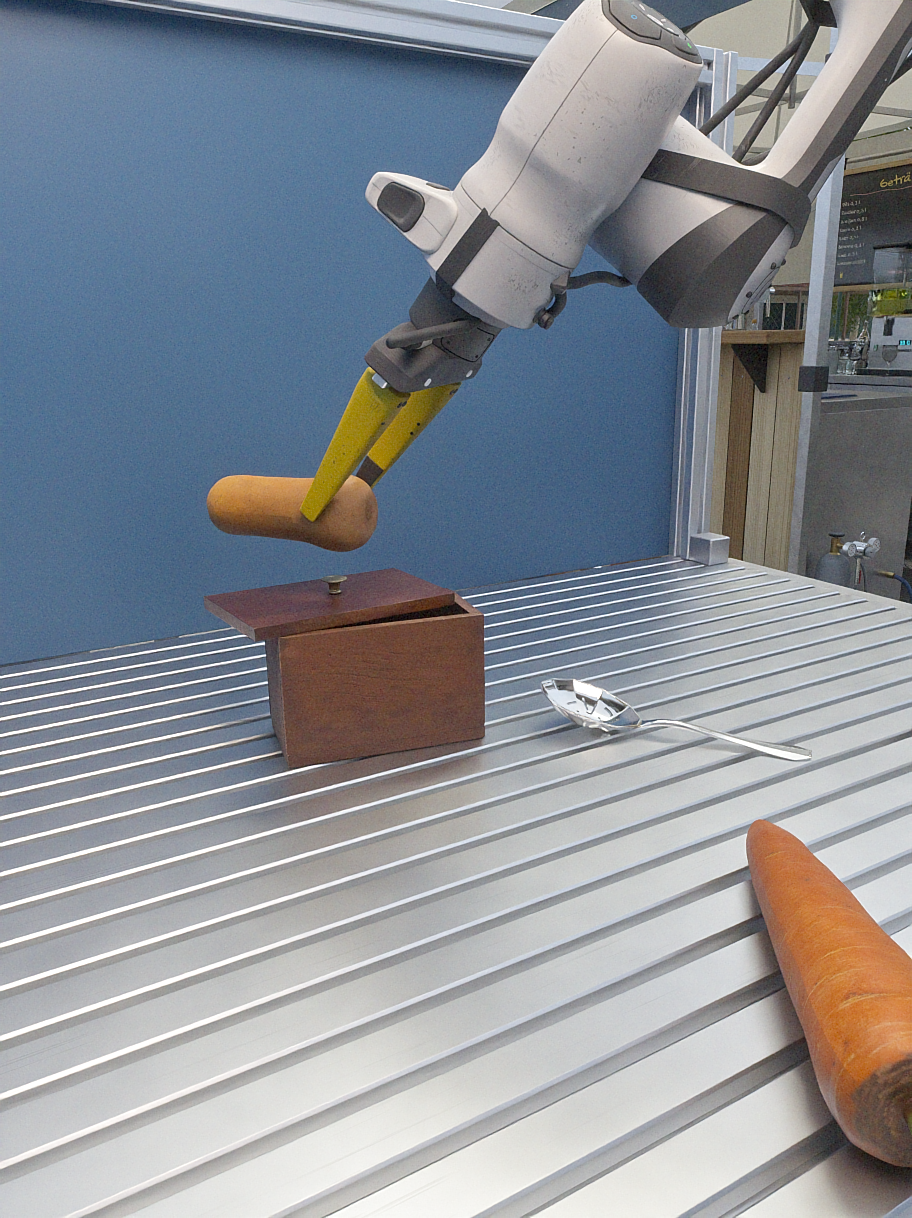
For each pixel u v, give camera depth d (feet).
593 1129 1.217
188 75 2.879
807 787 2.120
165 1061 1.344
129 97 2.813
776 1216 1.094
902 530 11.363
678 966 1.573
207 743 2.401
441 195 1.839
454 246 1.816
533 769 2.229
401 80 3.214
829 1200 1.113
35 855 1.889
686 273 1.895
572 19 1.663
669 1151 1.183
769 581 3.869
